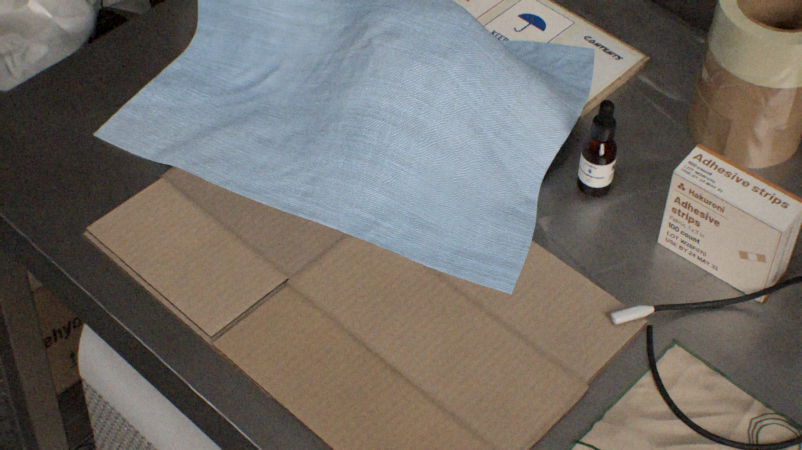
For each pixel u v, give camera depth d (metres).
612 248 1.200
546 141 1.250
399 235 1.189
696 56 1.394
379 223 1.195
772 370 1.111
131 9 1.810
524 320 1.129
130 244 1.173
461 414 1.060
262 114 1.294
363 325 1.119
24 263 1.222
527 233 1.198
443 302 1.140
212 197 1.217
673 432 1.063
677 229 1.181
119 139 1.274
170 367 1.092
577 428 1.064
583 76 1.346
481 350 1.105
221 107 1.310
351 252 1.176
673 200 1.165
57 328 1.899
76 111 1.302
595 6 1.448
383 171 1.211
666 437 1.059
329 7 1.305
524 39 1.387
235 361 1.088
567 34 1.397
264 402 1.070
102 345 1.301
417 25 1.244
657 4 1.468
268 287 1.144
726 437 1.061
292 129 1.270
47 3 1.639
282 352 1.096
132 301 1.138
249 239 1.182
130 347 1.133
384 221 1.196
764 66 1.196
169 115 1.300
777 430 1.067
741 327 1.142
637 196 1.247
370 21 1.251
